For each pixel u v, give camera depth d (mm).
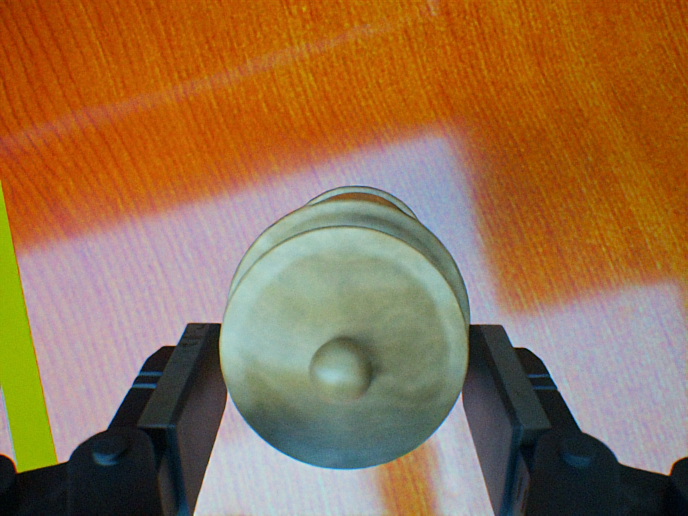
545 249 377
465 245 382
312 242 102
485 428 113
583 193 380
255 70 412
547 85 393
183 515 103
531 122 390
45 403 389
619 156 382
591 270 373
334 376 87
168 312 391
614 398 360
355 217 126
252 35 416
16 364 395
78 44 427
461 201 386
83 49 426
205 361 114
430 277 102
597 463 86
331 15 414
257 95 409
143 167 408
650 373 360
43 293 401
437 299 103
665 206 375
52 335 396
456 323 103
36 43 430
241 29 418
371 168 395
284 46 413
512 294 374
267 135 404
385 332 97
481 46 401
